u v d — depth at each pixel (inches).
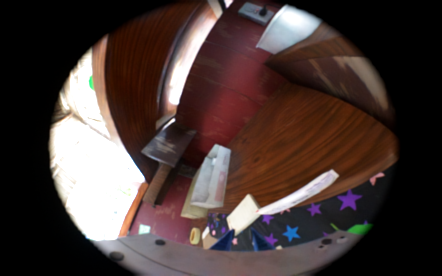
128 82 5.70
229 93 18.14
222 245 2.43
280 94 13.55
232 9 4.56
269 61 9.48
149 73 7.39
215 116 22.71
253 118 19.99
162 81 12.76
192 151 34.08
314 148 5.80
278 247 3.48
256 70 13.84
